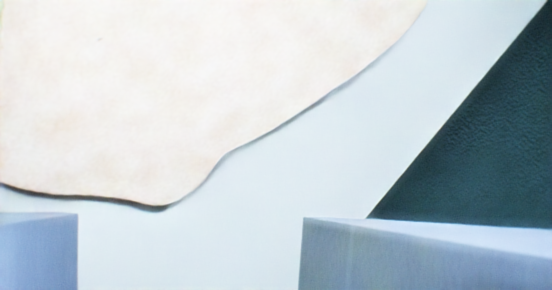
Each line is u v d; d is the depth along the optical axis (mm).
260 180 237
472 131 734
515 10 244
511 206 697
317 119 233
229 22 183
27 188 189
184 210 231
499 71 732
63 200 210
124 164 195
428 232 54
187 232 236
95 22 171
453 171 736
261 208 244
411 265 52
